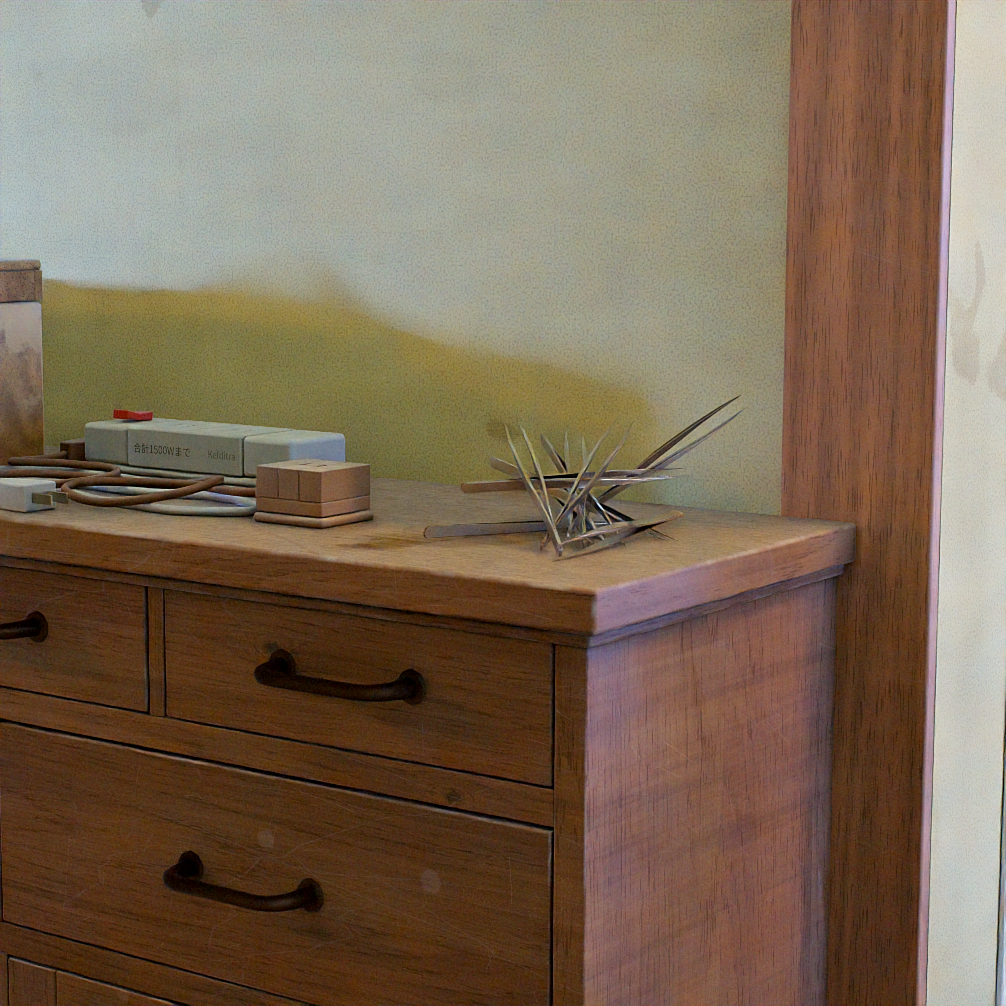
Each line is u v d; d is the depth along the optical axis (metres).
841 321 1.349
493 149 1.494
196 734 1.313
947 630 1.360
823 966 1.397
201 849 1.319
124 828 1.354
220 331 1.650
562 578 1.159
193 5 1.631
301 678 1.220
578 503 1.286
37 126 1.735
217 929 1.319
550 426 1.492
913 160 1.311
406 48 1.526
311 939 1.277
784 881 1.345
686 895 1.251
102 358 1.722
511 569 1.186
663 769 1.219
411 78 1.527
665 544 1.271
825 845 1.385
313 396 1.606
